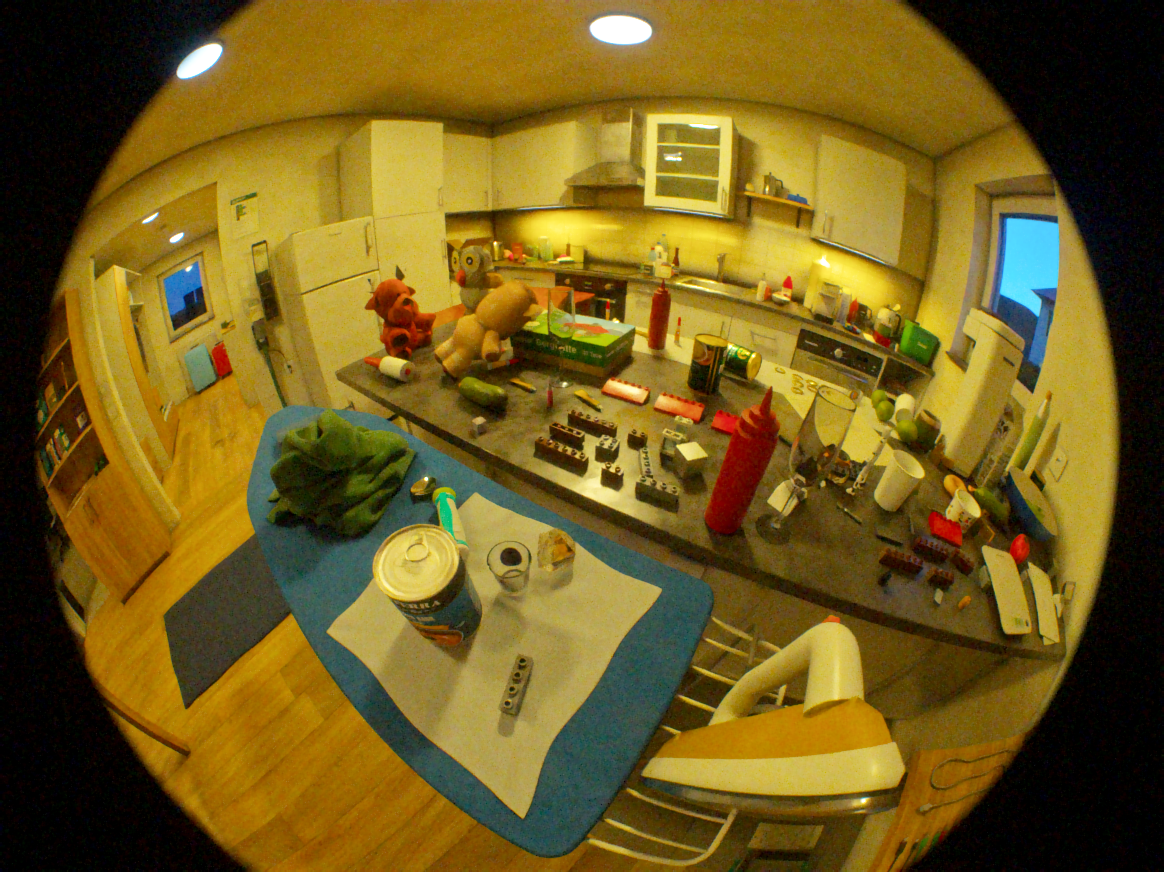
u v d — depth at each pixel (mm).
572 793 186
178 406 2643
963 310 880
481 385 656
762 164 1642
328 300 1528
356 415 690
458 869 331
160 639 493
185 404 2677
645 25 698
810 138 1313
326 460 384
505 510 478
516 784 191
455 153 2018
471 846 424
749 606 657
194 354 2639
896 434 631
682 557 661
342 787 478
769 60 757
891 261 1263
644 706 262
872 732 61
